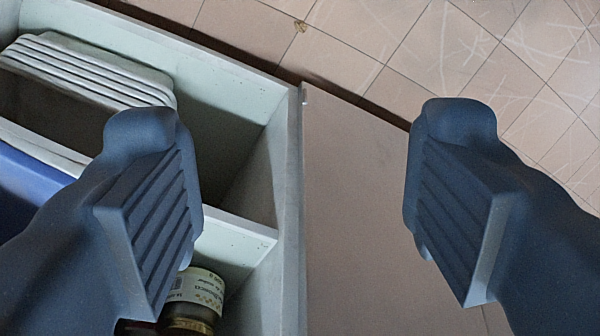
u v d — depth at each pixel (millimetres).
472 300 63
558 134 911
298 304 384
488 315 488
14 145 347
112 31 627
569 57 755
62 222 54
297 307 385
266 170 630
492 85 825
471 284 61
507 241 57
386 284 442
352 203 523
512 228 56
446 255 73
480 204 58
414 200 89
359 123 704
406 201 92
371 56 794
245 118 754
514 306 53
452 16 723
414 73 816
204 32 760
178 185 80
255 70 699
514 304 53
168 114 81
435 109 79
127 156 74
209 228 443
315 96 694
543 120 883
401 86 839
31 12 582
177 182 80
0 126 349
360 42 774
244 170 792
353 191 544
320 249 433
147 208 63
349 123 684
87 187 64
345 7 725
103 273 56
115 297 58
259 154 720
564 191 57
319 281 398
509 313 54
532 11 693
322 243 442
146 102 573
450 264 71
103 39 636
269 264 453
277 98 725
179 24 746
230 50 788
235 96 722
